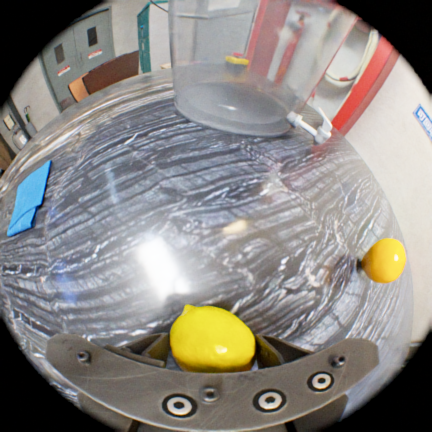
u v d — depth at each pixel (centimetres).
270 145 21.3
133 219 14.2
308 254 15.1
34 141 17.5
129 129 19.6
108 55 118.4
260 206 16.7
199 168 17.7
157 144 18.6
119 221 13.9
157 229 14.2
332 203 18.8
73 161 16.0
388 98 20.2
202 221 15.2
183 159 18.0
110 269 11.8
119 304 10.6
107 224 13.5
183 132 20.1
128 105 23.1
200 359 5.4
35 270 8.3
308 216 17.1
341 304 12.8
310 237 16.0
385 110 26.2
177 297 12.0
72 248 11.5
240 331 7.3
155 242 13.7
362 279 14.4
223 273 13.4
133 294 11.3
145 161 17.2
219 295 12.5
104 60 123.5
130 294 11.3
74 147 17.2
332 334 11.0
